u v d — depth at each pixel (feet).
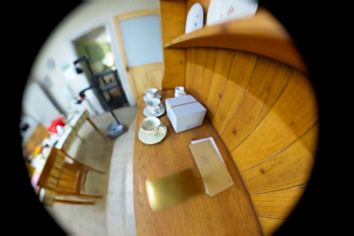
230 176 0.796
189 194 0.391
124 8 1.964
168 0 0.739
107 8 1.636
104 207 2.160
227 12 0.358
